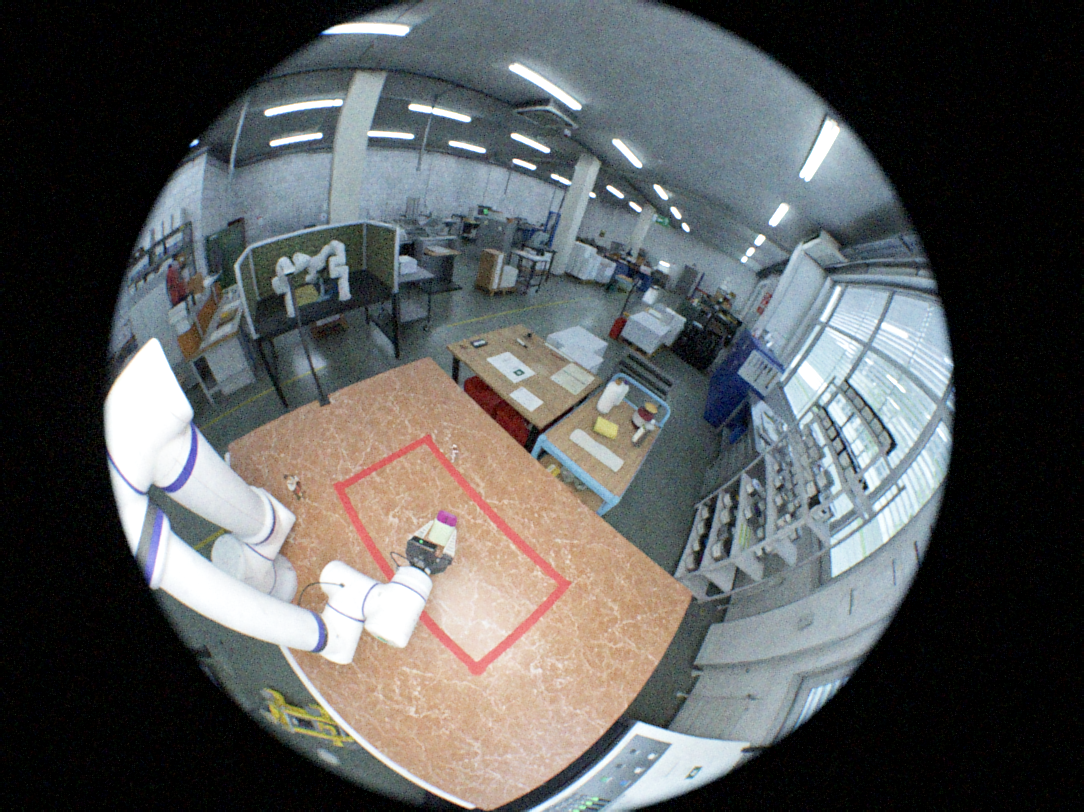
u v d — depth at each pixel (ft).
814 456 2.973
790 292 9.673
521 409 4.824
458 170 24.999
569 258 23.838
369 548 2.146
